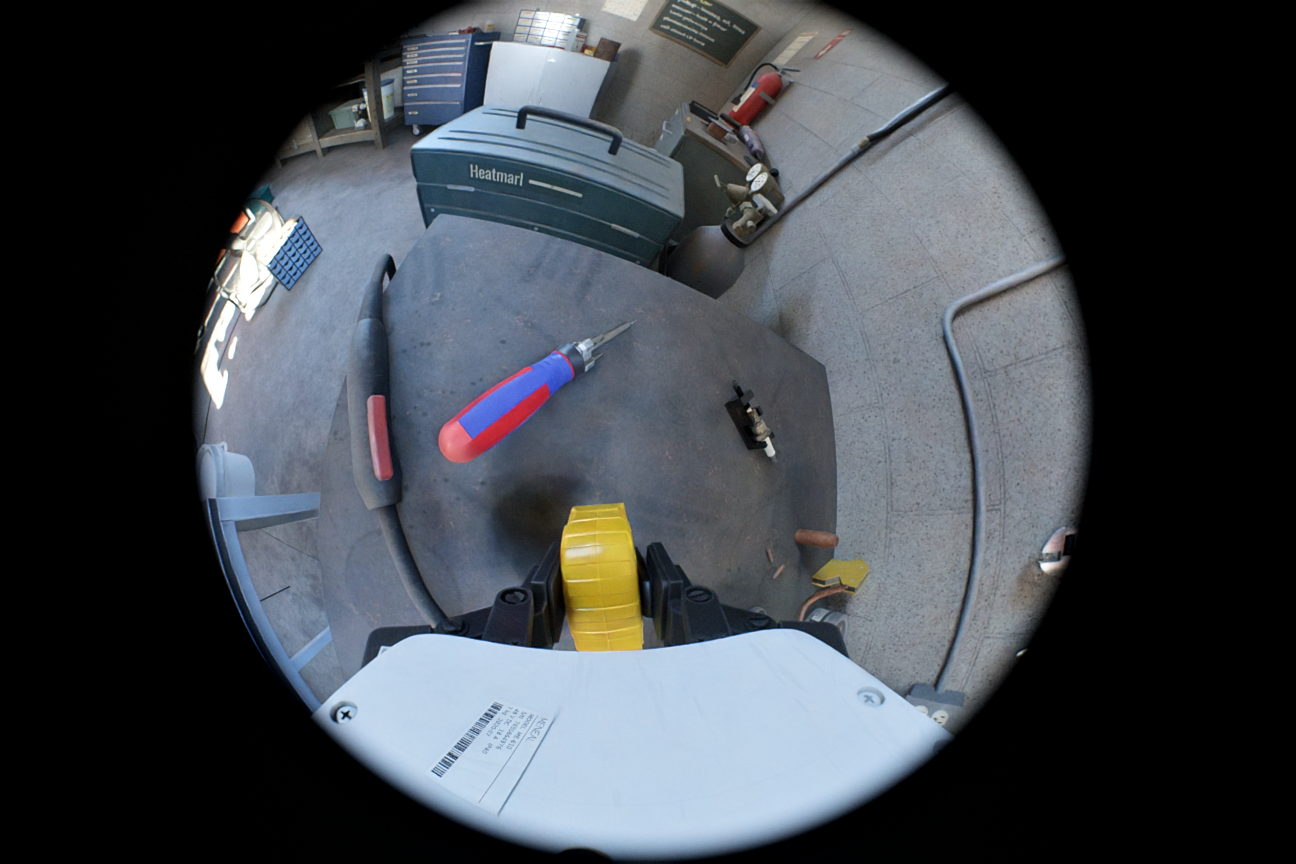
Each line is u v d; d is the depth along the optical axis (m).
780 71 0.392
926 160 0.154
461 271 0.179
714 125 0.446
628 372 0.234
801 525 0.306
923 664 0.114
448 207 0.273
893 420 0.315
